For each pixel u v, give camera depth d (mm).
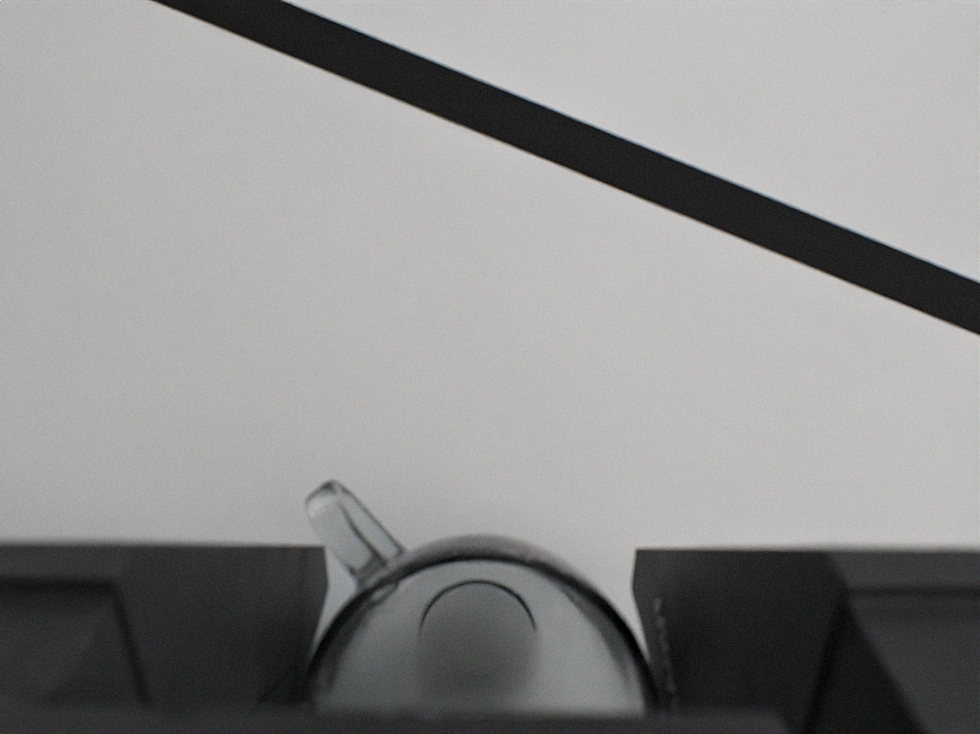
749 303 189
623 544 188
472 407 188
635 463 188
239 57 189
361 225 189
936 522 188
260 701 112
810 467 188
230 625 99
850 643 67
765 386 189
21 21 189
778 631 82
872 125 190
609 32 190
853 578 68
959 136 190
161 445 188
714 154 190
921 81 190
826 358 189
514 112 189
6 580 68
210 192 189
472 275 189
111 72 189
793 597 78
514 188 189
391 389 188
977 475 188
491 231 189
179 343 188
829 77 190
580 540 188
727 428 188
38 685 59
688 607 118
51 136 189
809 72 190
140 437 188
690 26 190
